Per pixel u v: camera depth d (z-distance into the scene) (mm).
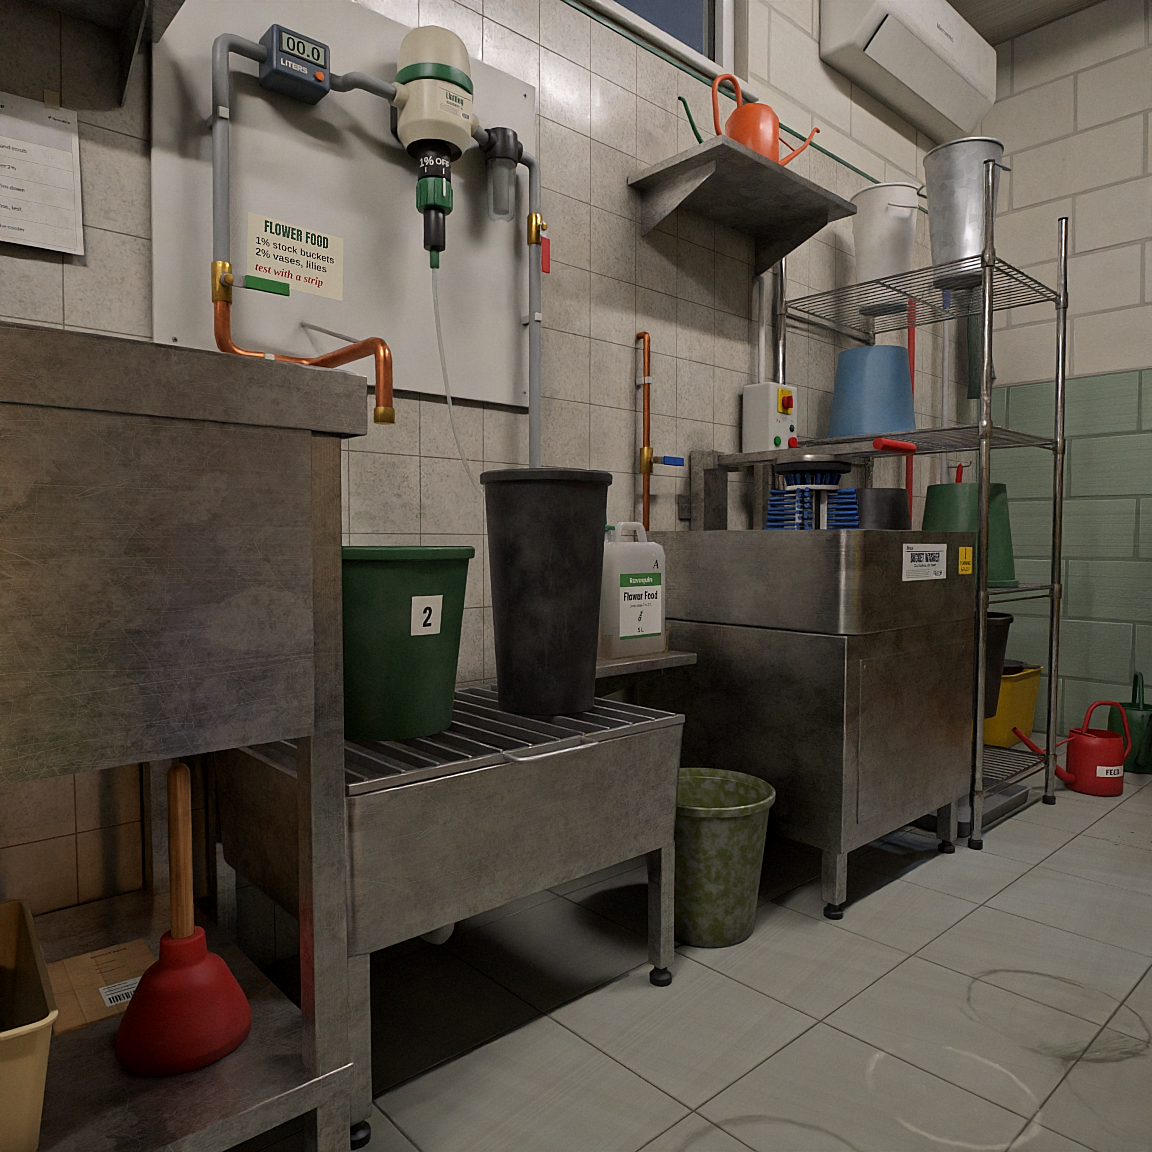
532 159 1687
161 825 1247
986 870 1847
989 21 3079
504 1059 1171
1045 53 3091
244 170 1346
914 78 2600
